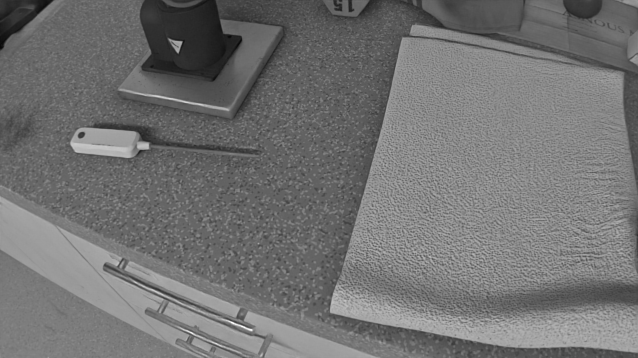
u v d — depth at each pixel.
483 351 0.338
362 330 0.355
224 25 0.577
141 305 0.832
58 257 0.842
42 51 0.608
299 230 0.412
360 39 0.568
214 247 0.405
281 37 0.573
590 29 0.572
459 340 0.345
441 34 0.543
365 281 0.346
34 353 1.219
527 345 0.317
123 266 0.520
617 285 0.335
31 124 0.515
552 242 0.368
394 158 0.425
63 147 0.487
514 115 0.455
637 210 0.377
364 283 0.344
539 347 0.317
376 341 0.350
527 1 0.611
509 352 0.335
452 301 0.335
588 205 0.385
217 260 0.397
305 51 0.558
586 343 0.305
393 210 0.392
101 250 0.629
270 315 0.396
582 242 0.365
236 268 0.392
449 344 0.344
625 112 0.481
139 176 0.456
